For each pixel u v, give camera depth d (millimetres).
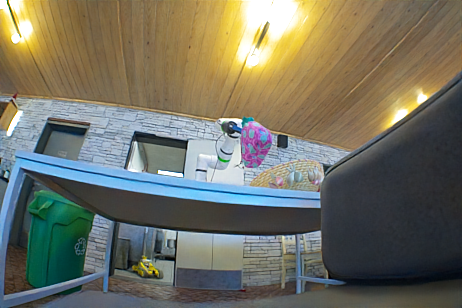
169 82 2481
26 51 1543
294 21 1670
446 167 174
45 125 2280
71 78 2201
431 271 173
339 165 480
